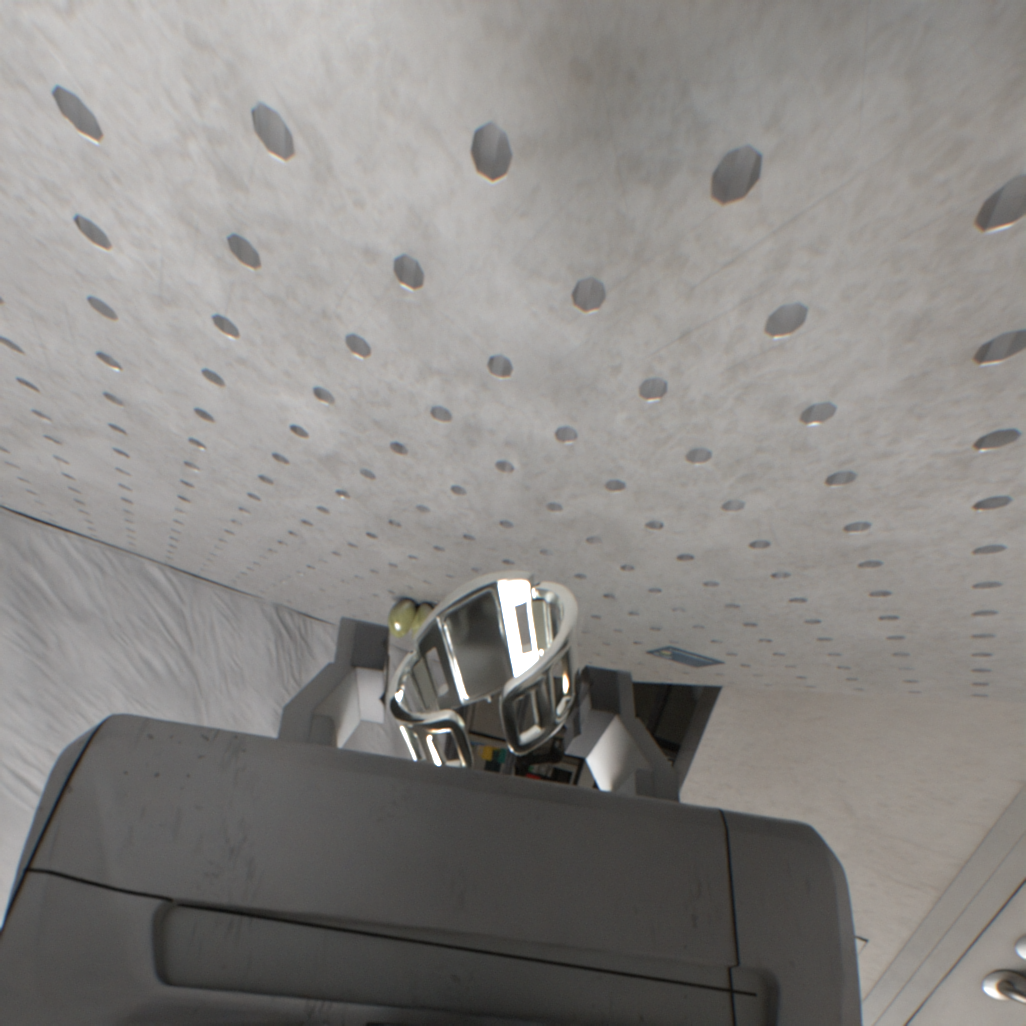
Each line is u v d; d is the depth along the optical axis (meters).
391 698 0.126
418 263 0.148
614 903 0.089
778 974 0.090
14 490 0.492
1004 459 0.162
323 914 0.080
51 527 0.623
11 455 0.390
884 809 0.858
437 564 0.407
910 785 0.824
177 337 0.200
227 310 0.178
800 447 0.178
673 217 0.115
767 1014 0.090
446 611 0.129
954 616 0.280
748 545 0.256
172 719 0.793
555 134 0.105
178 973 0.076
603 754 0.123
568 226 0.122
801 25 0.082
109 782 0.080
